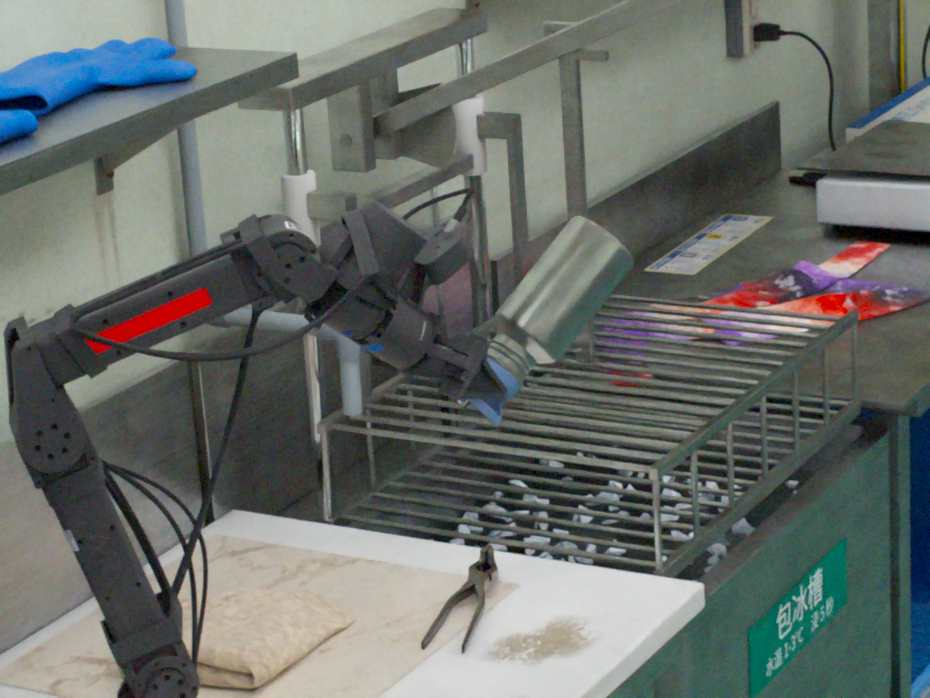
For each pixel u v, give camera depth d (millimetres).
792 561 3020
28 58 2724
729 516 2928
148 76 2620
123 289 2185
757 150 4298
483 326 3259
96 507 2245
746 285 3755
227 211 3078
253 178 3118
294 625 2630
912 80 5101
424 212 3484
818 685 3140
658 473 2746
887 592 3326
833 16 4700
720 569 2880
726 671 2880
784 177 4340
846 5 4751
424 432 3370
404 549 2890
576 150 3031
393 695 2535
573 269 2364
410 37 3135
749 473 3053
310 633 2635
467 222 3347
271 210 3160
